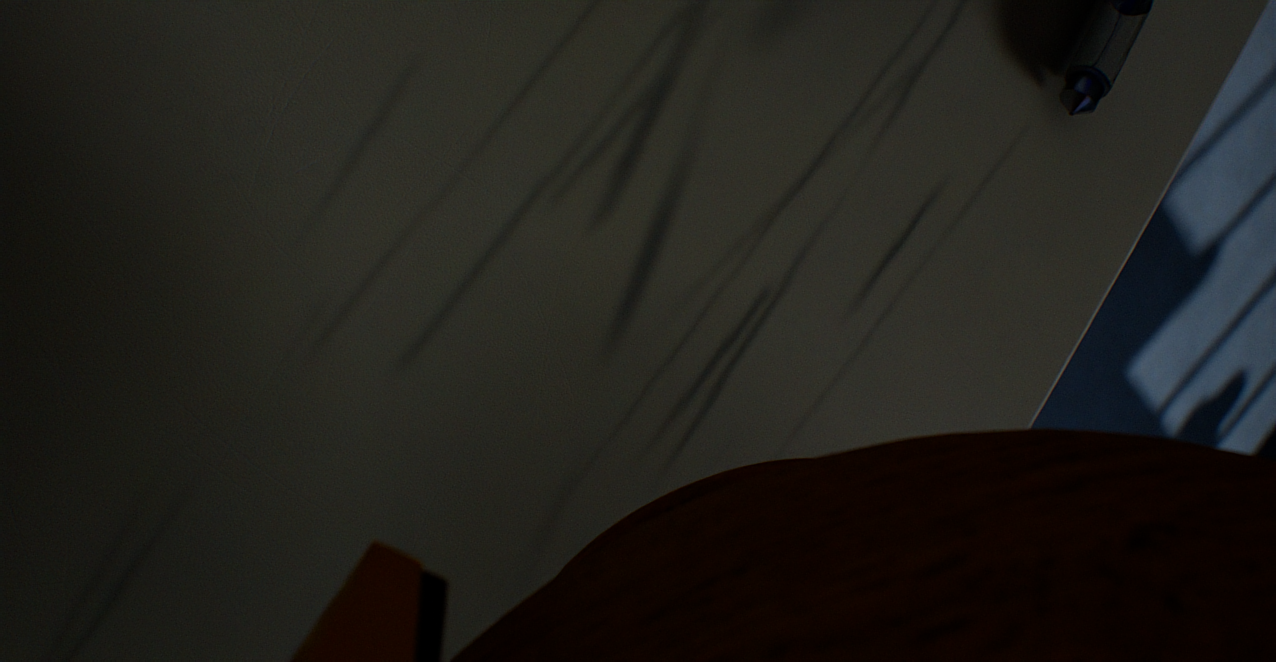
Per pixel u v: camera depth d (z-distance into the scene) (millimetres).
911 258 170
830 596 51
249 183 118
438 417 133
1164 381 1428
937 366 175
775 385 159
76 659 115
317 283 123
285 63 118
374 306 127
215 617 122
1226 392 1510
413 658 53
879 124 163
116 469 114
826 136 158
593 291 141
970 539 52
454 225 131
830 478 65
